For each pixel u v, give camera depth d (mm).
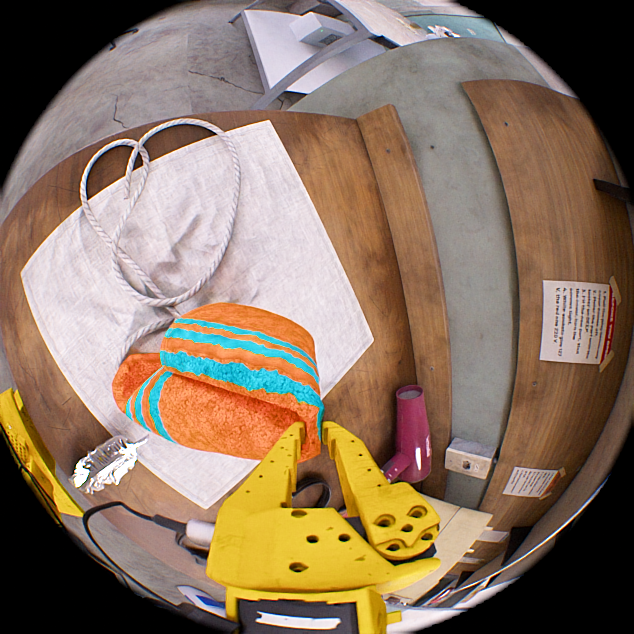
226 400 156
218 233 259
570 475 217
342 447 107
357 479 87
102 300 188
